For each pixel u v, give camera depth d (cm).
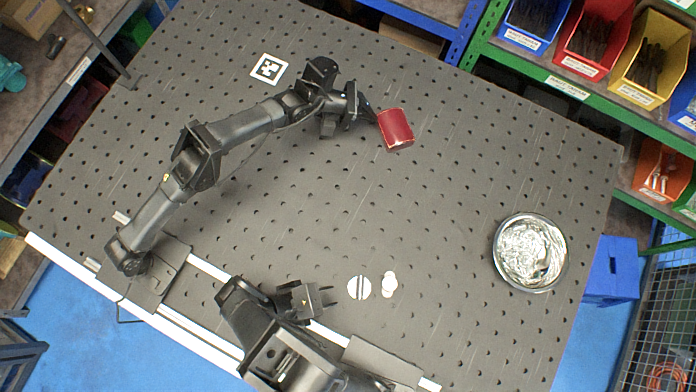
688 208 129.1
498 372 87.2
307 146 102.9
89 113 174.0
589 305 175.4
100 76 194.1
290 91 83.5
